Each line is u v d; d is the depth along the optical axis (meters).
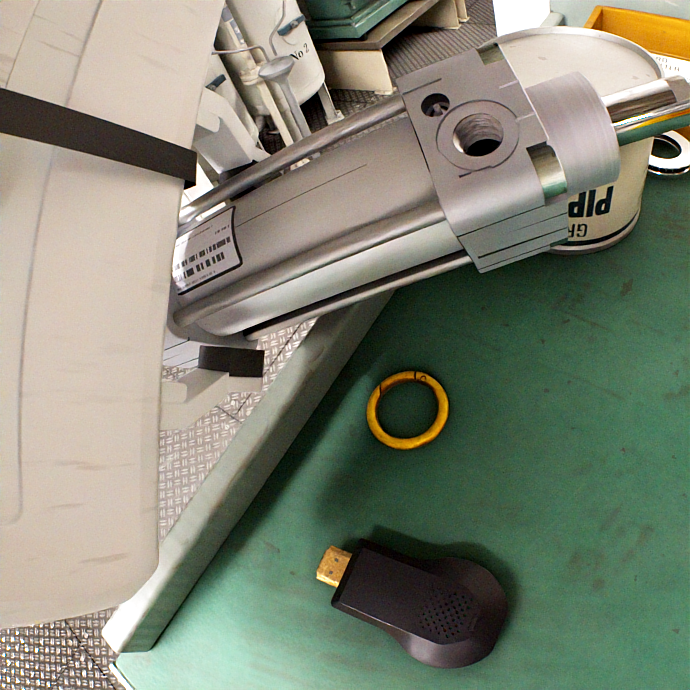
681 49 0.241
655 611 0.118
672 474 0.139
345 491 0.177
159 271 0.111
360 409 0.193
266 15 1.386
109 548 0.100
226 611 0.164
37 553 0.084
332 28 1.806
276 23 1.422
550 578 0.137
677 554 0.125
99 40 0.089
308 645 0.149
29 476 0.085
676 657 0.108
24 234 0.084
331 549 0.159
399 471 0.175
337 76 2.083
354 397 0.197
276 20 1.414
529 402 0.172
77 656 1.058
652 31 0.245
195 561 0.166
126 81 0.097
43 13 0.077
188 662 0.156
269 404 0.182
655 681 0.106
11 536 0.080
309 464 0.188
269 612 0.160
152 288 0.110
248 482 0.177
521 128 0.098
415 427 0.182
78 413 0.095
